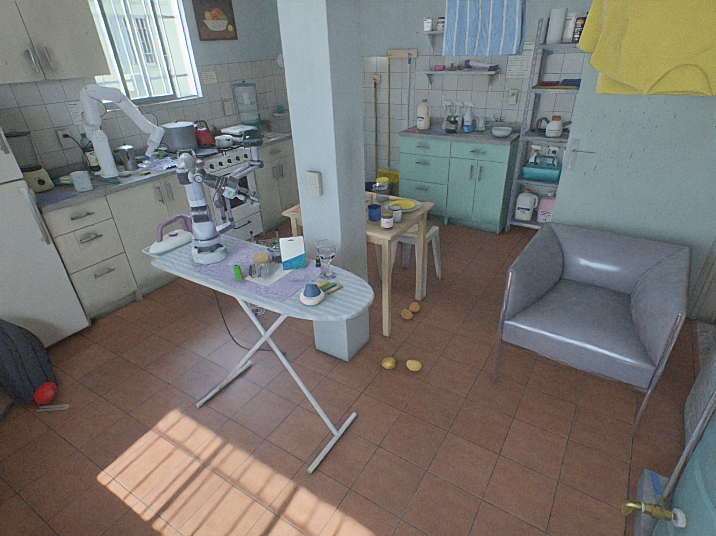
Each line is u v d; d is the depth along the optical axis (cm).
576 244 234.2
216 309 310.0
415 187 427.6
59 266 266.5
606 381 235.3
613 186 267.0
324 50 174.1
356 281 166.3
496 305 302.1
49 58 260.6
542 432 207.3
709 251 261.1
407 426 212.6
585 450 198.2
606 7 123.8
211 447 206.2
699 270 264.3
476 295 314.3
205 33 378.4
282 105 466.6
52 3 259.8
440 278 336.4
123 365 260.5
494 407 221.5
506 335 218.4
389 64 429.7
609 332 196.8
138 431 216.5
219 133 413.0
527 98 349.9
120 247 299.3
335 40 175.2
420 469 191.9
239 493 185.2
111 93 280.6
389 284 257.0
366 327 264.8
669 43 120.7
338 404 226.6
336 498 181.5
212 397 234.5
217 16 384.5
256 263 167.7
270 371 250.7
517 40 152.6
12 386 229.9
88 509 182.4
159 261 187.2
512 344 220.0
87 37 278.4
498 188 382.9
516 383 235.8
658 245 219.0
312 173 201.8
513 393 229.5
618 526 168.8
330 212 210.4
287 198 435.0
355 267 234.6
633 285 221.9
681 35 118.8
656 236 267.5
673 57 121.4
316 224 219.2
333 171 198.3
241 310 307.7
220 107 409.3
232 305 313.9
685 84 122.9
